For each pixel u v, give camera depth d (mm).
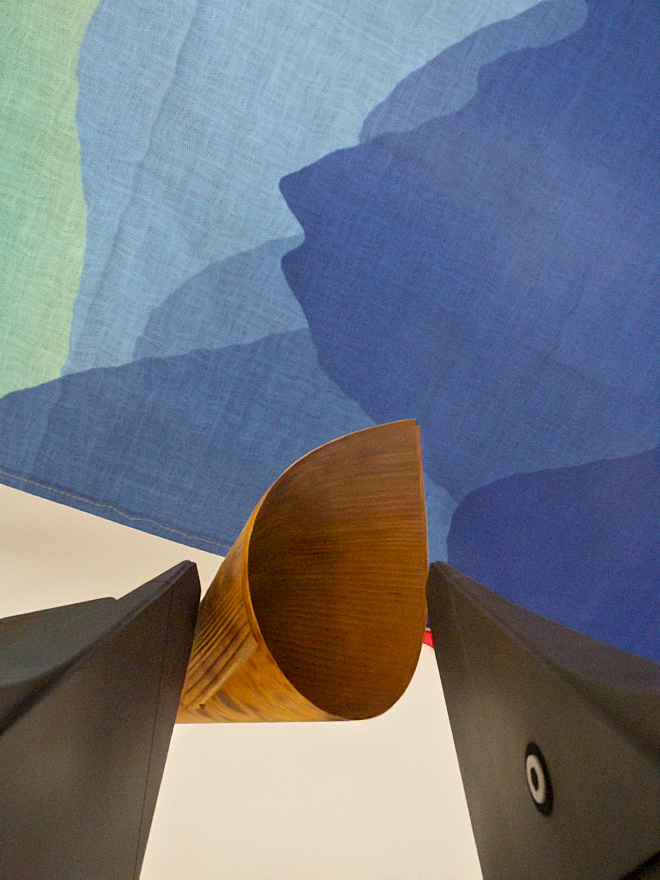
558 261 283
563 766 72
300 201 265
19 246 258
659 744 54
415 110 260
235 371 281
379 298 279
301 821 355
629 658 77
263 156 259
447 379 293
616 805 60
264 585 158
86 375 275
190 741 333
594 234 281
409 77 256
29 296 264
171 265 266
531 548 321
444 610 126
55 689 69
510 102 263
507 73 260
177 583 121
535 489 313
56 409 277
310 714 125
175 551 303
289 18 246
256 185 261
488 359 292
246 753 338
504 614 97
